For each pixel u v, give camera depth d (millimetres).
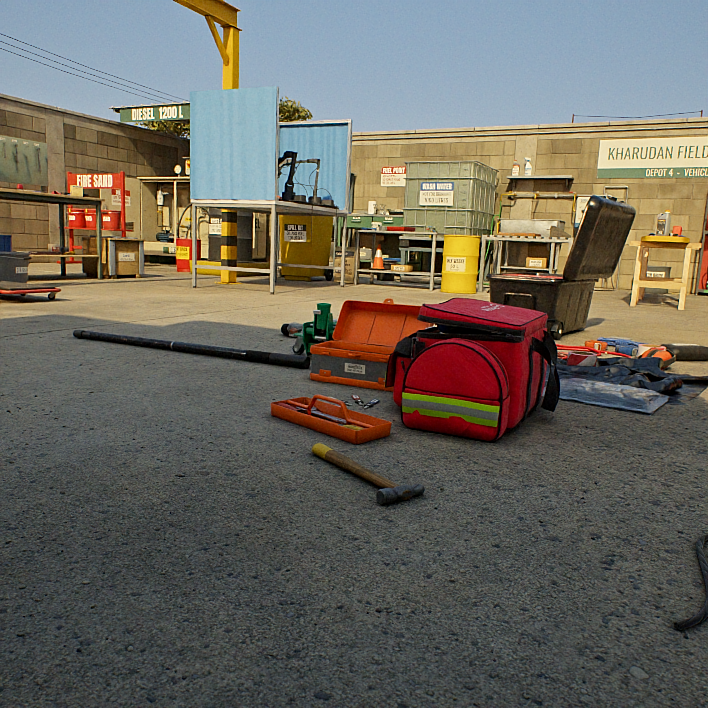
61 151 9460
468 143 9544
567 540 1091
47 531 1044
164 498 1193
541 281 3461
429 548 1040
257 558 984
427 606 873
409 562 992
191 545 1017
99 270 6577
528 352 1737
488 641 802
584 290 3823
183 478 1295
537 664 762
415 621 837
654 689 728
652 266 8236
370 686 711
